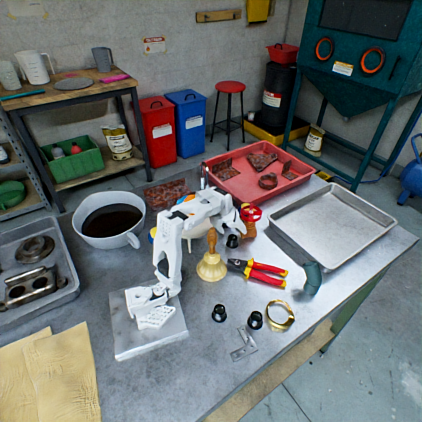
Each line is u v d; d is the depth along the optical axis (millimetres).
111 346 589
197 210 555
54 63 1996
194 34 2438
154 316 606
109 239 738
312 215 890
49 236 818
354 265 748
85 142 2320
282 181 1028
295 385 1306
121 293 667
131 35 2167
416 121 2185
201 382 539
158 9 2168
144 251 781
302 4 2695
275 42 2976
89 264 747
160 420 495
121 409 507
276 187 1000
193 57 2556
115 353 565
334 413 1226
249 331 613
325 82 2223
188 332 611
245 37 2738
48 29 1869
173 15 2253
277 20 2831
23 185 2177
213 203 573
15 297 636
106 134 2240
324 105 2821
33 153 1825
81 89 1777
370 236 823
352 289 693
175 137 2588
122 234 744
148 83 2461
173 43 2382
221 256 769
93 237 790
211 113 3044
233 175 1049
